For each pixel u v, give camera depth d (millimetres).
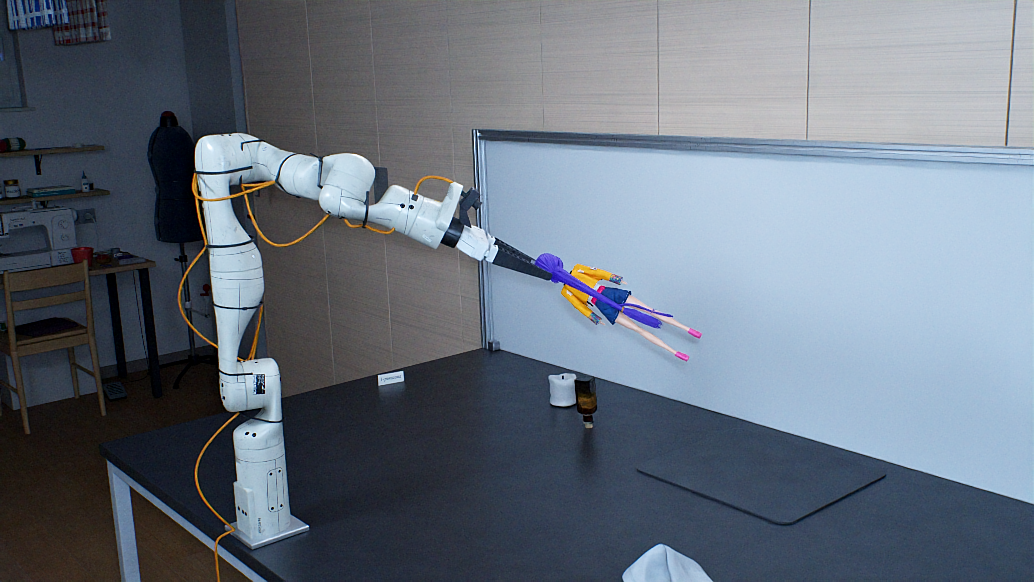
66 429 5161
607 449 2359
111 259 5580
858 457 2262
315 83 3972
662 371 2707
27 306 5030
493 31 3113
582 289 1690
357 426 2572
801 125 2341
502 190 3096
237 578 3564
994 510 1981
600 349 2877
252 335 5977
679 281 2610
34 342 5140
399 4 3464
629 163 2677
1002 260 1971
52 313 5794
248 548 1929
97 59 5765
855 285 2224
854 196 2191
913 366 2150
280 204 4357
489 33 3129
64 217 5428
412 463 2316
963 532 1894
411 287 3687
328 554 1893
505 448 2387
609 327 2834
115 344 5972
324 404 2753
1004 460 2033
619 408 2637
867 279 2199
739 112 2467
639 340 2753
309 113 4045
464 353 3199
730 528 1940
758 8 2379
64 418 5332
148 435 2562
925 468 2167
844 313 2256
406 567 1832
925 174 2062
